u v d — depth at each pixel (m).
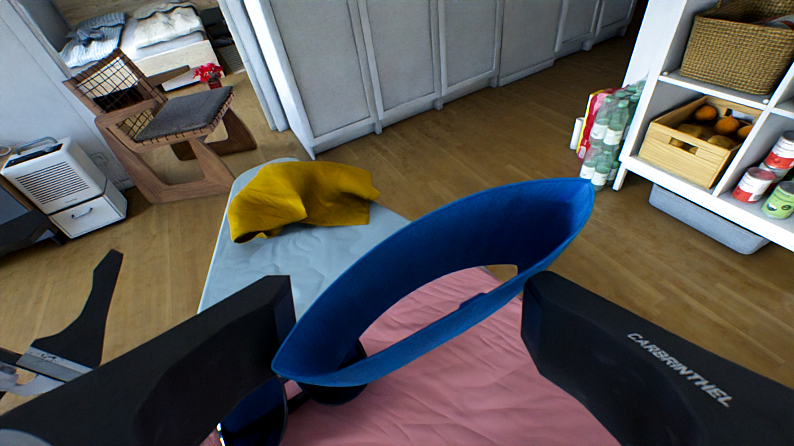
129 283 1.779
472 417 0.311
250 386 0.106
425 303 0.400
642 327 0.086
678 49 1.283
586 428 0.292
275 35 1.819
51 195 1.934
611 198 1.683
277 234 0.521
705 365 0.073
